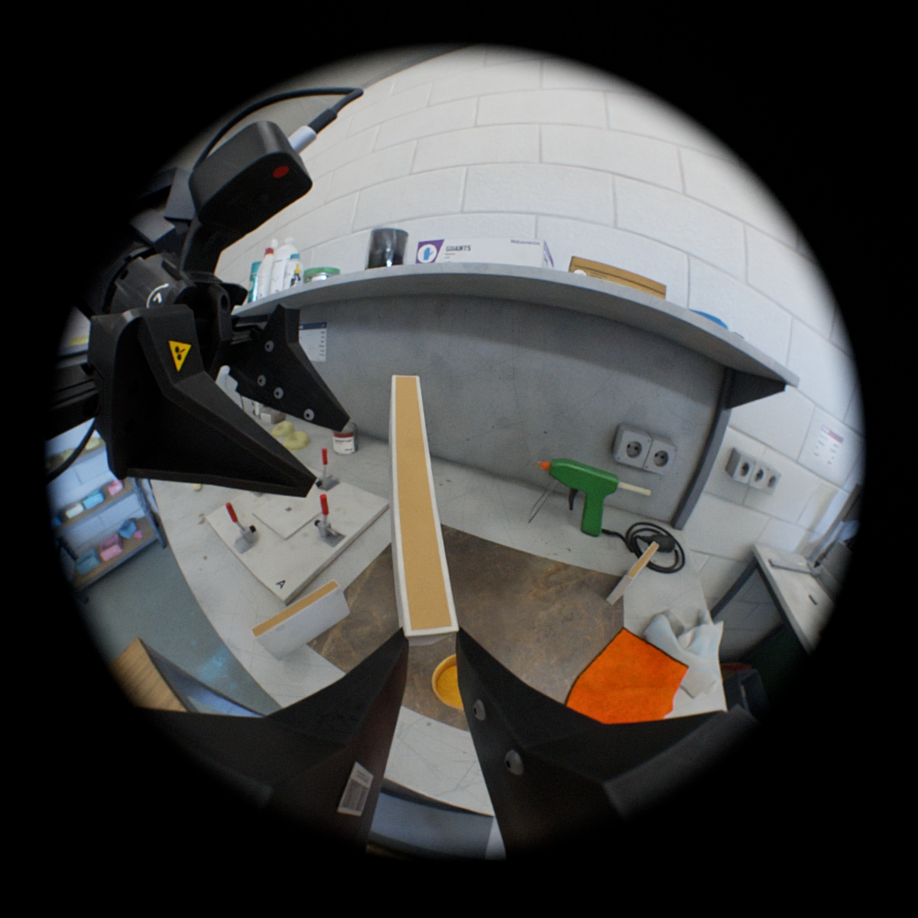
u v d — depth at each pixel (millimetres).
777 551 352
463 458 738
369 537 456
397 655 56
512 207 457
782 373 158
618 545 480
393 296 641
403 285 475
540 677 240
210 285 62
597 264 302
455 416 702
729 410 372
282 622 209
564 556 454
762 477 356
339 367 800
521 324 551
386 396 766
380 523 495
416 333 658
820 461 228
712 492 494
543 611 342
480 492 631
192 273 54
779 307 214
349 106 335
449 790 99
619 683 205
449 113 319
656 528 530
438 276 373
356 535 443
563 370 553
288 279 566
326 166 527
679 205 258
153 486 392
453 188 477
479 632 308
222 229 52
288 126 372
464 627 314
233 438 62
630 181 288
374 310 678
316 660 228
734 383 339
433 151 422
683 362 418
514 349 580
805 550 287
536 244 317
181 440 60
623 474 573
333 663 231
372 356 736
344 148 468
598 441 575
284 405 130
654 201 290
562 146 302
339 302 712
